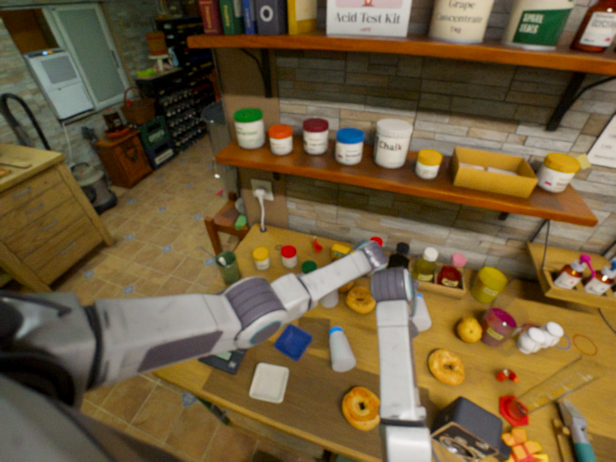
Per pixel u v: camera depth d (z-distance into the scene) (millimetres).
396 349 405
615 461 513
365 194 904
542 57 393
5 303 208
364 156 727
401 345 404
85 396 1375
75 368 210
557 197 581
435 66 615
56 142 2401
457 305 830
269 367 680
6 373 153
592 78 528
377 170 669
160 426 1285
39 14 3112
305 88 746
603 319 771
